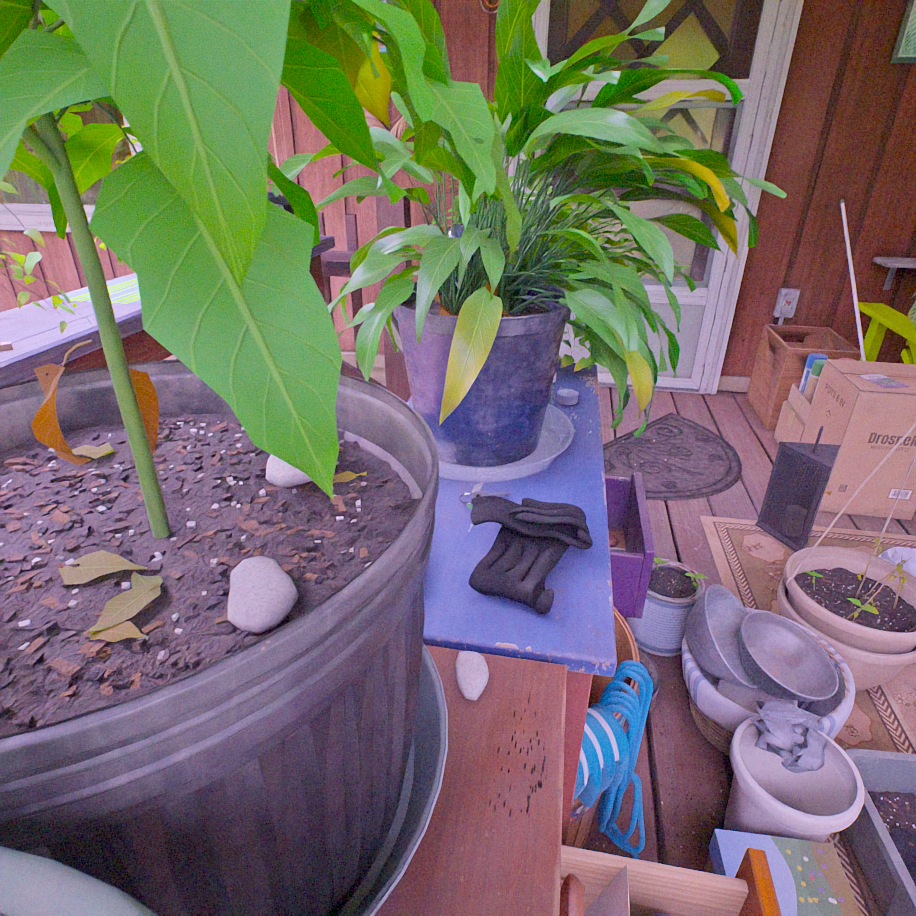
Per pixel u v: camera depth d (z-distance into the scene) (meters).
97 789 0.197
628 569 1.105
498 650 0.567
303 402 0.136
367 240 2.864
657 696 1.309
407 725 0.383
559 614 0.602
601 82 2.377
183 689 0.194
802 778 1.012
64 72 0.132
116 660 0.257
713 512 1.972
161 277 0.124
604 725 0.766
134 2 0.091
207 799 0.233
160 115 0.091
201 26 0.094
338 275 2.046
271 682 0.220
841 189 2.423
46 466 0.418
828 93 2.288
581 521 0.660
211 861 0.250
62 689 0.245
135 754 0.198
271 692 0.223
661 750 1.192
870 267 2.533
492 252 0.641
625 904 0.580
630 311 0.569
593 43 0.650
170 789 0.213
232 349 0.130
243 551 0.330
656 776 1.145
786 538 1.783
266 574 0.285
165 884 0.244
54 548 0.327
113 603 0.283
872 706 1.280
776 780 1.046
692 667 1.163
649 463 2.245
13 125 0.125
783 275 2.608
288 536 0.344
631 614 1.152
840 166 2.388
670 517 1.940
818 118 2.329
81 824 0.210
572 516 0.668
